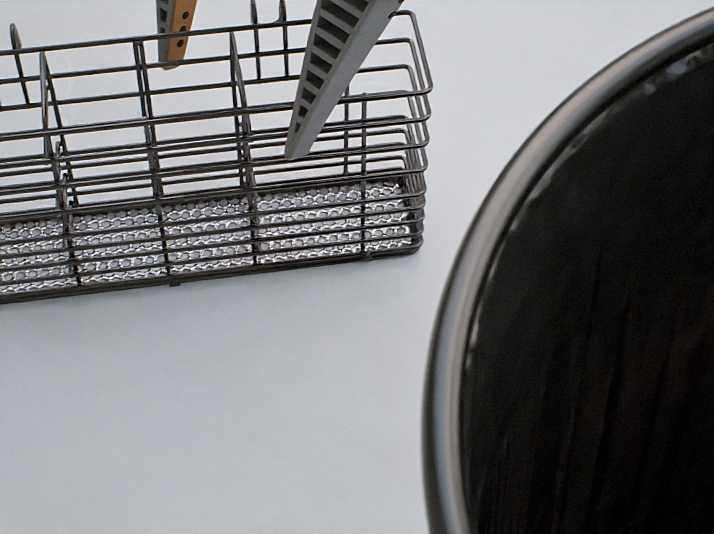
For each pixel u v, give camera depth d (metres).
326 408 0.700
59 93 0.821
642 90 0.370
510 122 0.809
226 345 0.721
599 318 0.432
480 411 0.356
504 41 0.846
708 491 0.559
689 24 0.372
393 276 0.746
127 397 0.703
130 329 0.727
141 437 0.690
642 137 0.382
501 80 0.828
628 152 0.382
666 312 0.457
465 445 0.310
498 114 0.812
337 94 0.647
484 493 0.401
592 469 0.503
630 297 0.437
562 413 0.453
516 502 0.456
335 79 0.633
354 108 0.815
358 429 0.693
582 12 0.860
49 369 0.713
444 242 0.759
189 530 0.662
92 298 0.738
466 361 0.315
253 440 0.690
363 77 0.829
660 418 0.506
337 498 0.672
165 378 0.710
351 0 0.613
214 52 0.840
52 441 0.689
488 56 0.839
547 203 0.356
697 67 0.377
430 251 0.756
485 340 0.338
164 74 0.830
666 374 0.486
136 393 0.705
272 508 0.669
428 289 0.742
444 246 0.758
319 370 0.713
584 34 0.850
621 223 0.404
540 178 0.347
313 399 0.703
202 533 0.661
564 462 0.480
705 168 0.412
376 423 0.695
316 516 0.666
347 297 0.739
